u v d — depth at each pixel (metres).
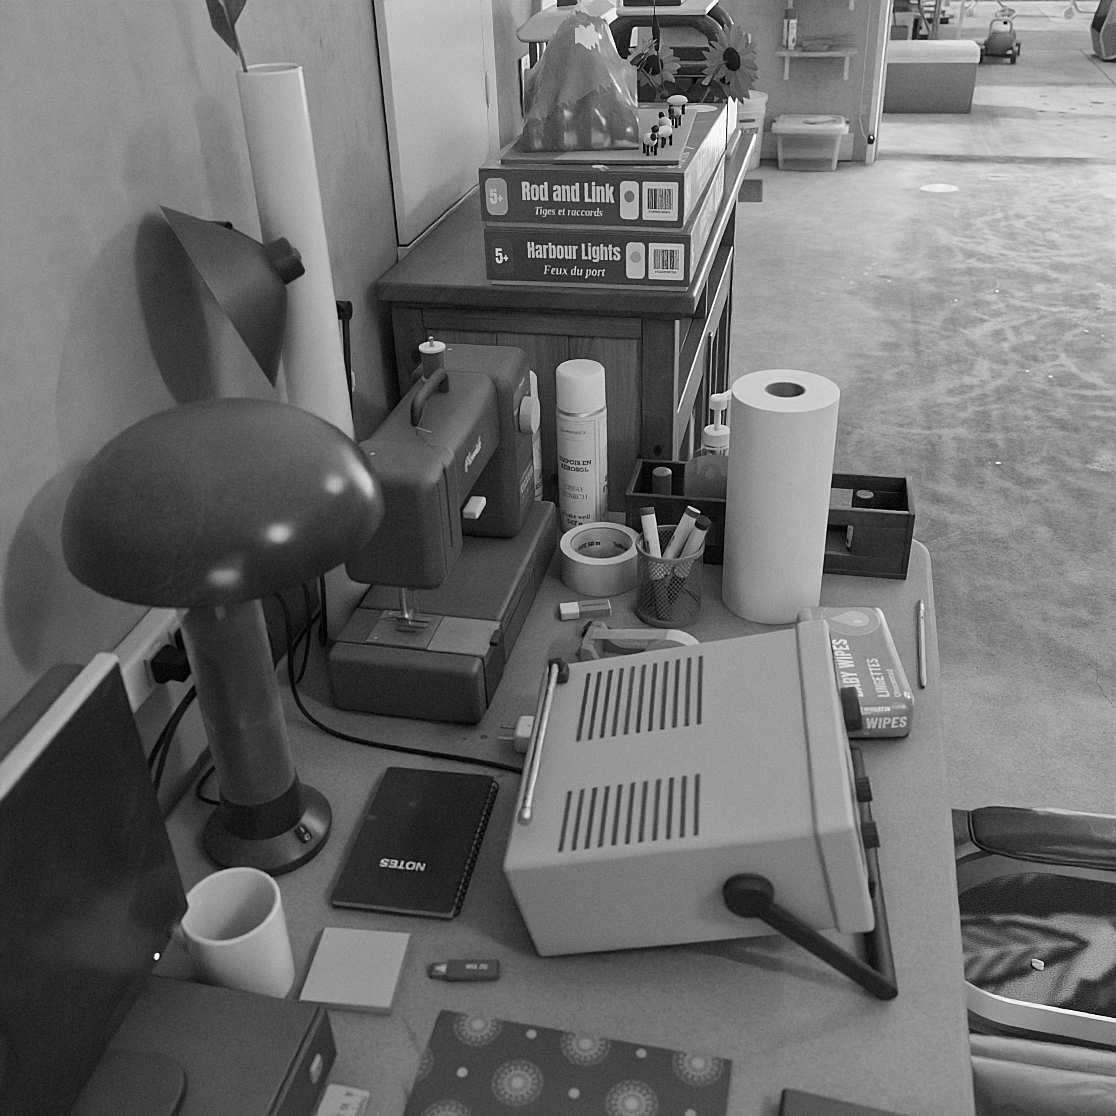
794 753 0.951
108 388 1.053
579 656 1.287
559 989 0.964
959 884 1.212
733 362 4.056
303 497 0.844
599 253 1.498
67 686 0.771
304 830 1.093
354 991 0.957
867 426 3.583
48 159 0.943
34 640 0.981
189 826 1.142
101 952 0.793
